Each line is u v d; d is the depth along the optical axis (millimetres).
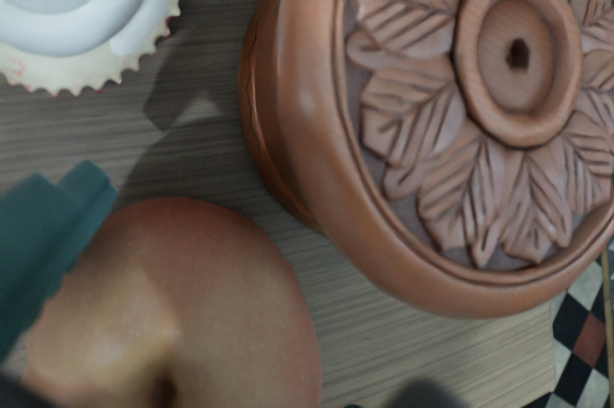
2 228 57
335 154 87
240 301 103
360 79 93
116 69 119
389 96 93
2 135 130
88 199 83
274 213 171
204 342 94
